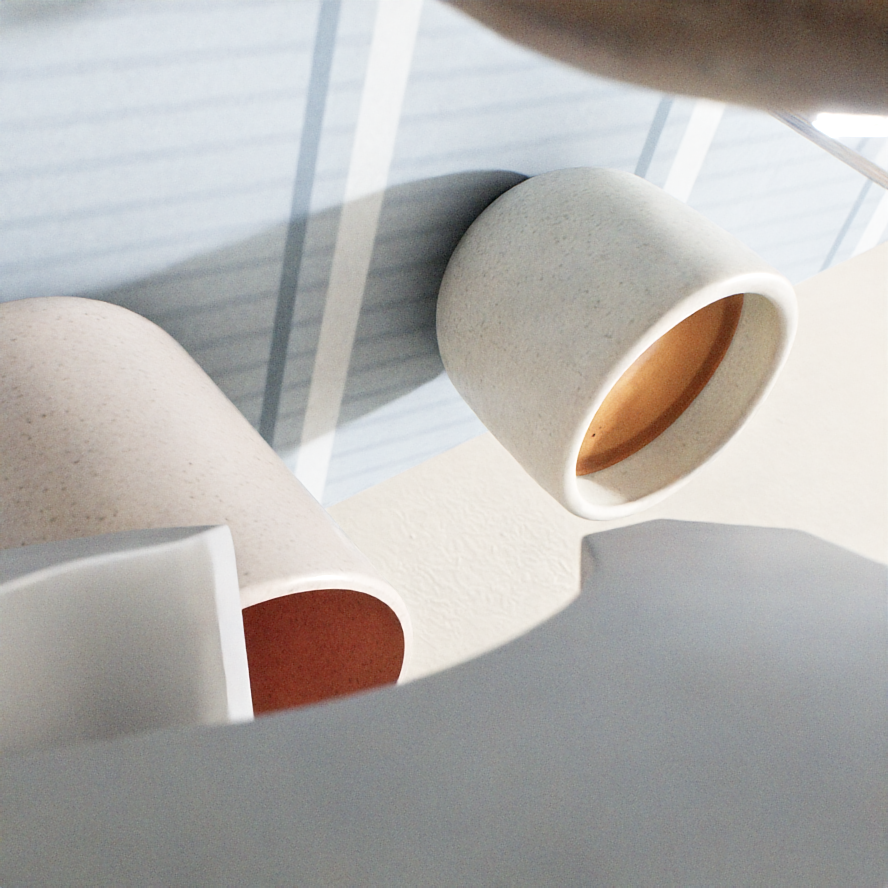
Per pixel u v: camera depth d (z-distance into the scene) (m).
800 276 0.335
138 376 0.189
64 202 0.199
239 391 0.252
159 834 0.052
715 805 0.050
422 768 0.056
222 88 0.199
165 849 0.051
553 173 0.239
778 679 0.061
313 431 0.274
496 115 0.235
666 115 0.260
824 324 0.637
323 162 0.221
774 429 0.560
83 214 0.203
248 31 0.194
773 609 0.072
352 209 0.233
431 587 0.449
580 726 0.058
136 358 0.193
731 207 0.295
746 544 0.100
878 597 0.074
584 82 0.240
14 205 0.195
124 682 0.107
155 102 0.195
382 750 0.058
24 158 0.190
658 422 0.264
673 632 0.069
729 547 0.097
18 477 0.173
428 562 0.458
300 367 0.257
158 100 0.195
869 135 0.140
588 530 0.487
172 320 0.229
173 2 0.184
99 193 0.201
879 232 0.340
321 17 0.199
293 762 0.057
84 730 0.103
